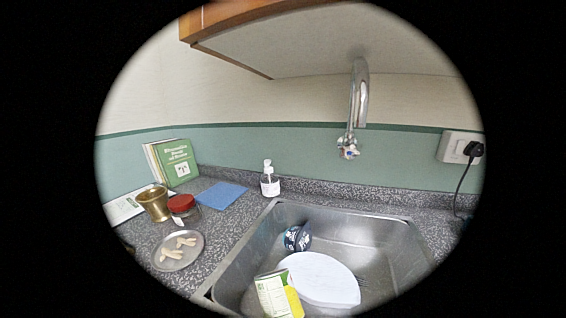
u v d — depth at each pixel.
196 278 0.201
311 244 0.422
